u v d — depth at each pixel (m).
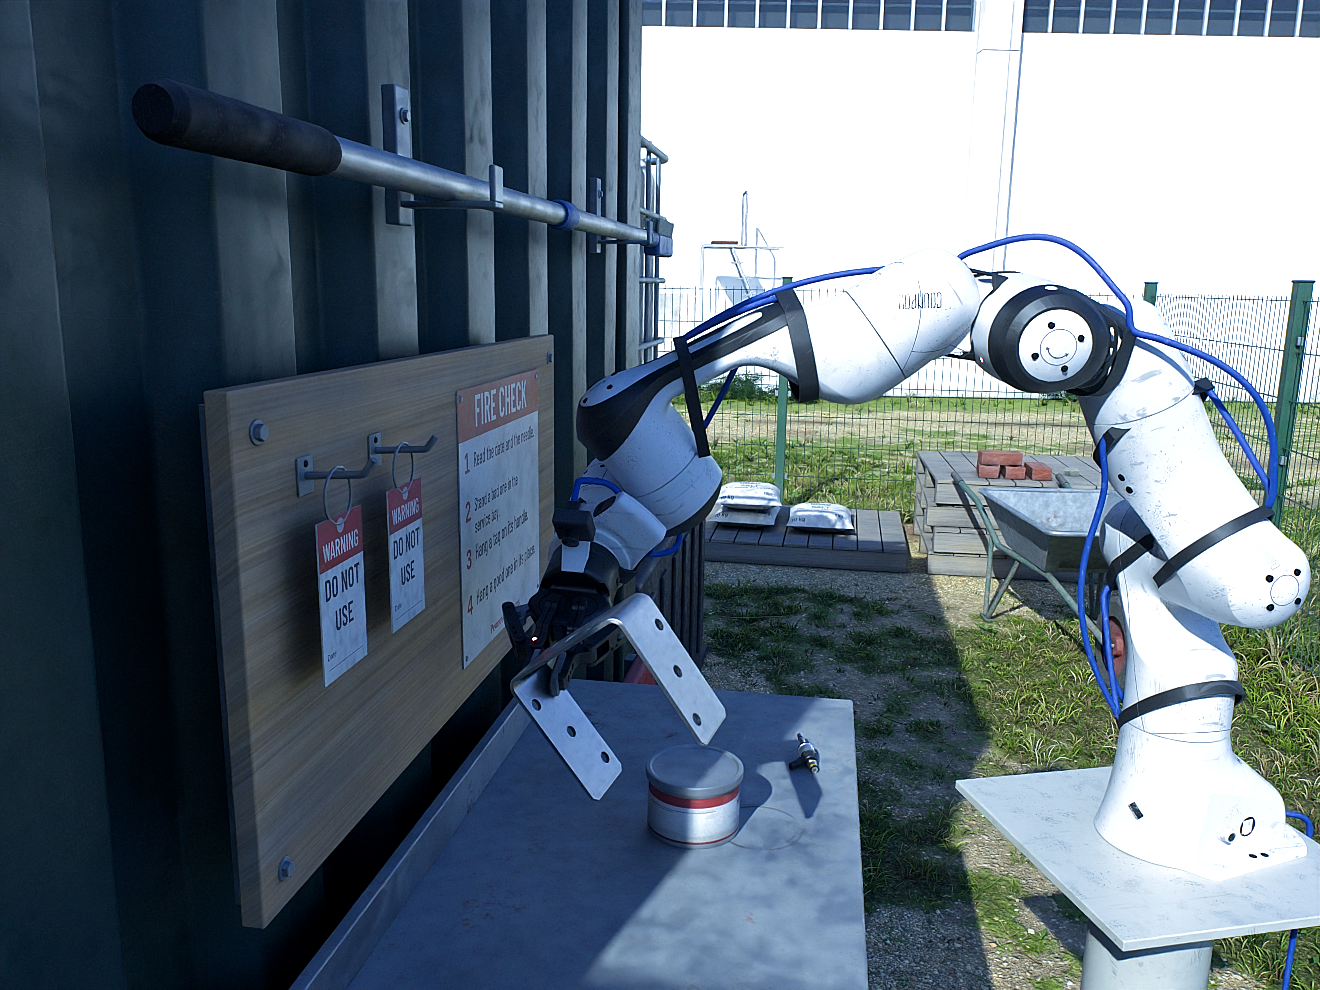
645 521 1.042
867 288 1.031
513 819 1.164
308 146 0.655
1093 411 1.066
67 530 0.607
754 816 1.179
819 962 0.926
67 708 0.615
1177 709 1.117
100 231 0.685
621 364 2.233
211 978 0.842
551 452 1.446
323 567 0.737
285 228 0.832
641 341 3.309
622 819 1.168
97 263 0.684
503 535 1.238
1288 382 4.343
